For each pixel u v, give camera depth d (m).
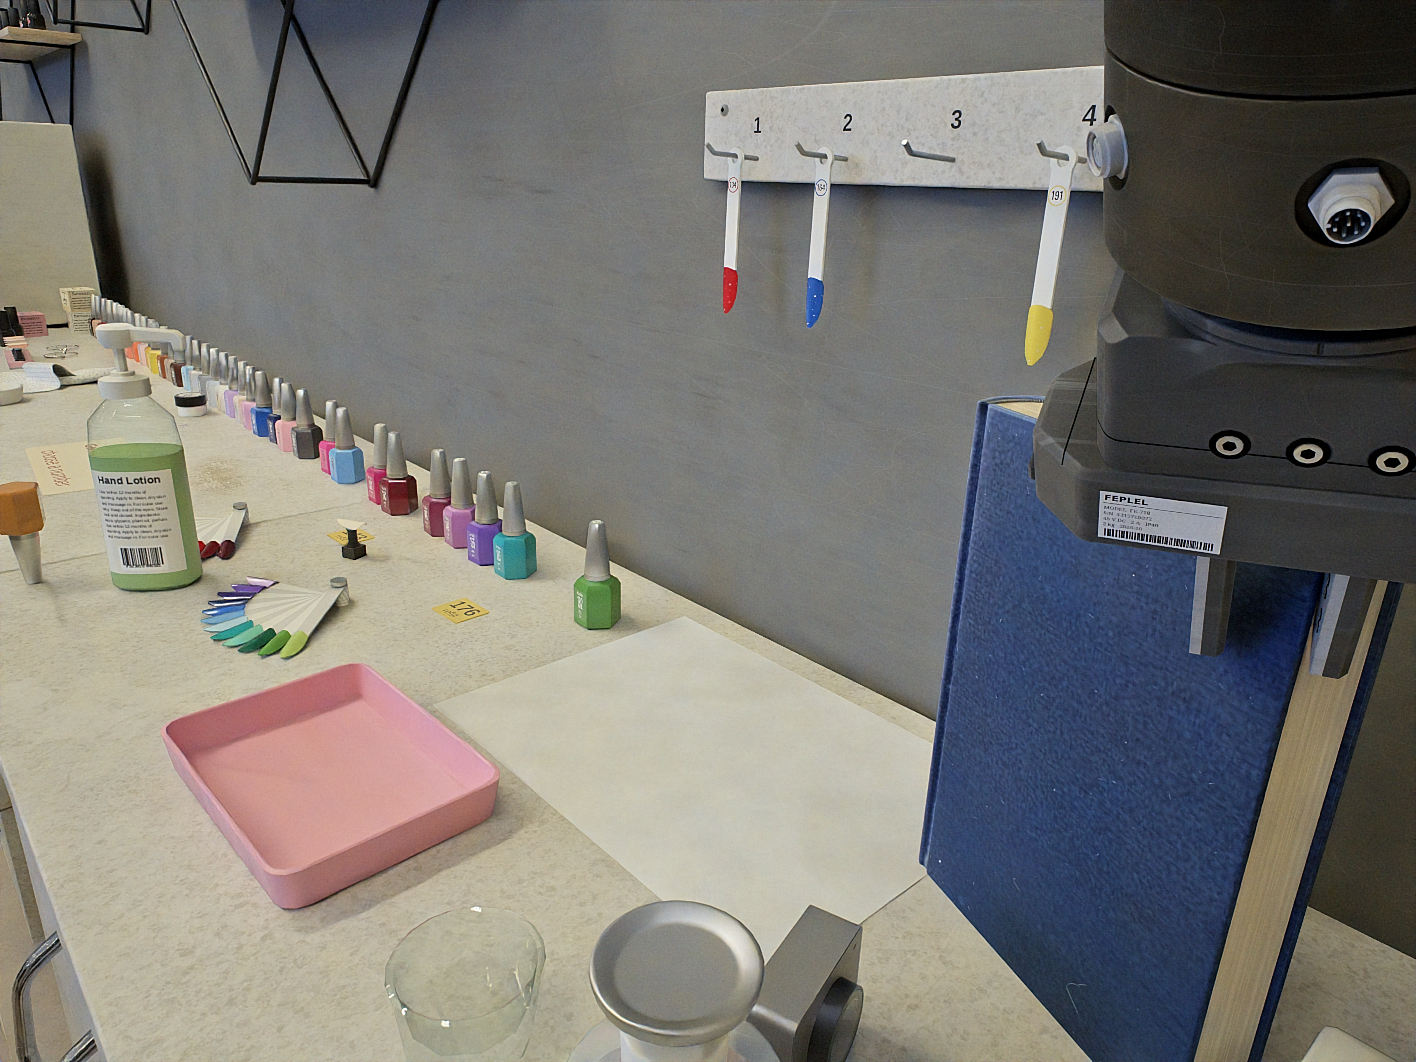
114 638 0.679
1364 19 0.135
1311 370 0.191
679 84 0.678
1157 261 0.184
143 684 0.620
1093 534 0.247
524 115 0.826
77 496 0.965
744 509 0.718
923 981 0.407
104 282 2.176
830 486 0.649
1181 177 0.168
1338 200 0.149
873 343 0.597
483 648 0.681
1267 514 0.220
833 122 0.571
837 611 0.668
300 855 0.464
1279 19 0.141
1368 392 0.192
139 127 1.712
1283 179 0.155
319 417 1.302
